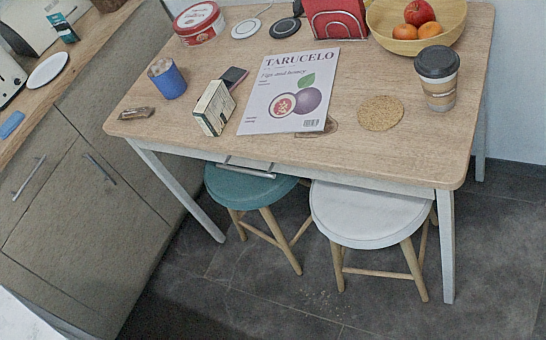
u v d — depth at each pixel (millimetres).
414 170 816
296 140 967
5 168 1151
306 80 1072
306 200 1794
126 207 1579
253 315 1556
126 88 1502
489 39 957
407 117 900
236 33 1310
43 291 1302
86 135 1388
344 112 970
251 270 1678
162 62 1214
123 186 1554
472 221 1485
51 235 1314
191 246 1847
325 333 1426
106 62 1411
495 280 1327
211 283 1700
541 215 1395
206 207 1954
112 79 1444
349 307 1455
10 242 1187
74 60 1292
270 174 1022
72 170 1358
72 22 1496
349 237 1124
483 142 1388
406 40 918
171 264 1823
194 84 1235
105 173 1424
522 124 1336
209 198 1980
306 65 1108
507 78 1222
